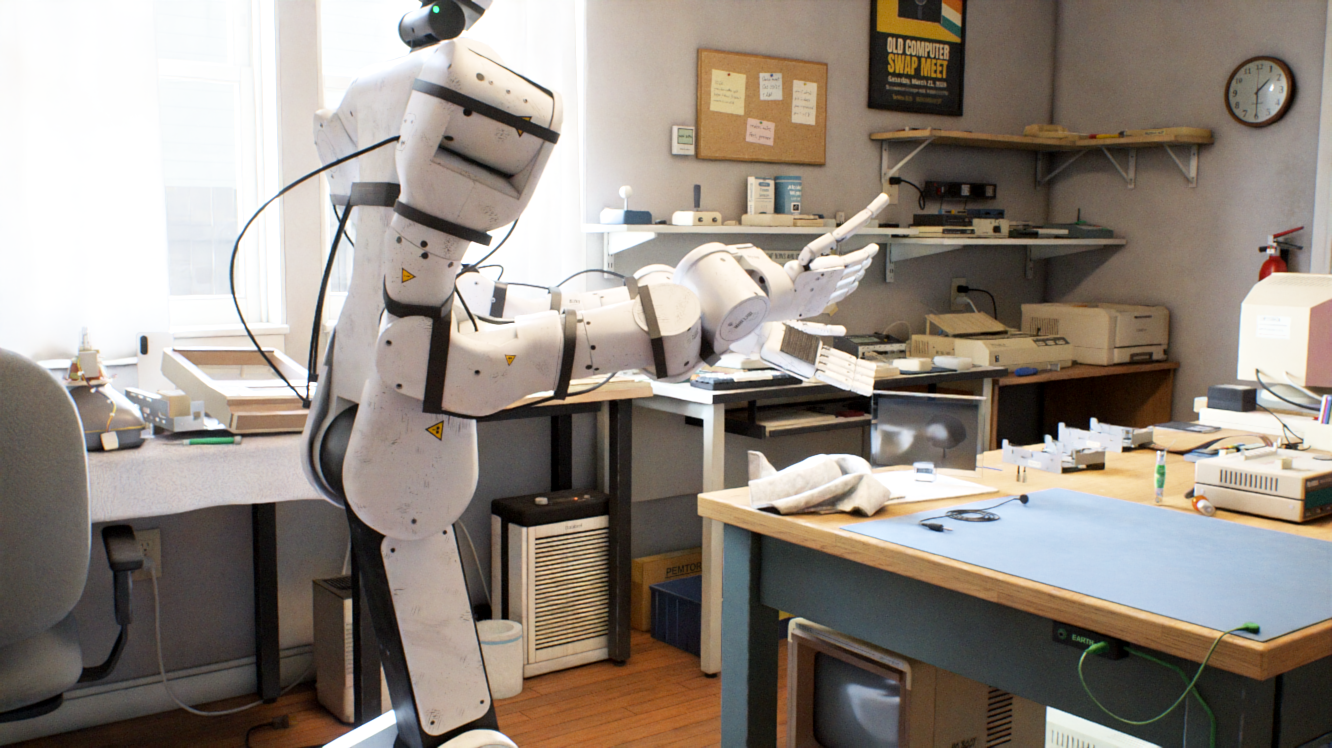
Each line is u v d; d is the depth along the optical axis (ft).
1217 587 4.563
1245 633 4.040
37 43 8.929
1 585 6.443
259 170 10.324
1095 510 5.811
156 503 7.383
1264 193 13.748
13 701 6.547
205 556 10.083
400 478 4.888
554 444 11.640
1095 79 15.310
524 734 9.581
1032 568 4.797
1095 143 14.453
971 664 5.028
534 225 11.364
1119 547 5.131
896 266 14.425
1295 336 8.417
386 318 4.592
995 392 12.834
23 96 8.864
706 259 4.917
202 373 8.116
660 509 12.748
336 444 5.105
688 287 4.928
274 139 10.130
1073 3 15.488
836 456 6.054
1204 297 14.368
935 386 12.244
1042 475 6.672
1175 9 14.437
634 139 12.134
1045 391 16.054
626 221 11.401
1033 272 15.891
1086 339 14.169
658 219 12.391
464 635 5.288
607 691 10.488
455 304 4.873
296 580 10.550
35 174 8.995
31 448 6.300
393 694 5.440
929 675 5.594
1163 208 14.703
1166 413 14.739
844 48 13.631
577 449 12.086
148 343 9.377
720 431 10.592
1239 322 14.059
